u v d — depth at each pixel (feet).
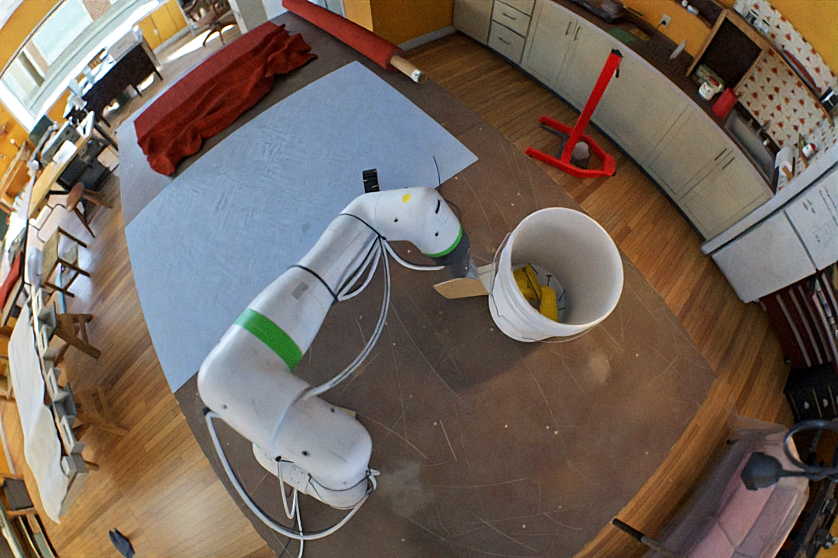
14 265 3.786
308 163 4.034
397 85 4.559
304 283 1.655
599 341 3.316
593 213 7.116
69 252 6.055
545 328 2.364
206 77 4.917
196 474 4.984
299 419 1.228
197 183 3.973
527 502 2.751
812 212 3.234
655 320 3.390
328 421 1.264
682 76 5.065
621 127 7.061
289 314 1.522
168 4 8.779
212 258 3.579
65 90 6.939
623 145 7.373
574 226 2.677
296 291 1.604
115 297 6.229
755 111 4.485
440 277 3.540
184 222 3.756
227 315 3.347
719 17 3.465
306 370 3.187
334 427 1.250
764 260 4.993
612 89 6.491
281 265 3.558
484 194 3.892
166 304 3.362
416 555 2.545
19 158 5.638
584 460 2.885
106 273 6.453
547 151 7.688
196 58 9.775
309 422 1.231
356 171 3.983
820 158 2.588
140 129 4.528
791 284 4.715
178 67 9.687
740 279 5.945
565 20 6.030
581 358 3.256
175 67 9.724
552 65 7.466
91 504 3.993
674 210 7.260
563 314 3.385
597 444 2.938
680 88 4.862
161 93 4.908
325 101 4.445
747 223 5.131
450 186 3.922
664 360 3.226
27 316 3.650
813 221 3.282
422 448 2.956
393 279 3.526
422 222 1.913
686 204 6.671
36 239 6.905
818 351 4.157
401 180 3.937
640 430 2.964
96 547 3.352
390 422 3.038
